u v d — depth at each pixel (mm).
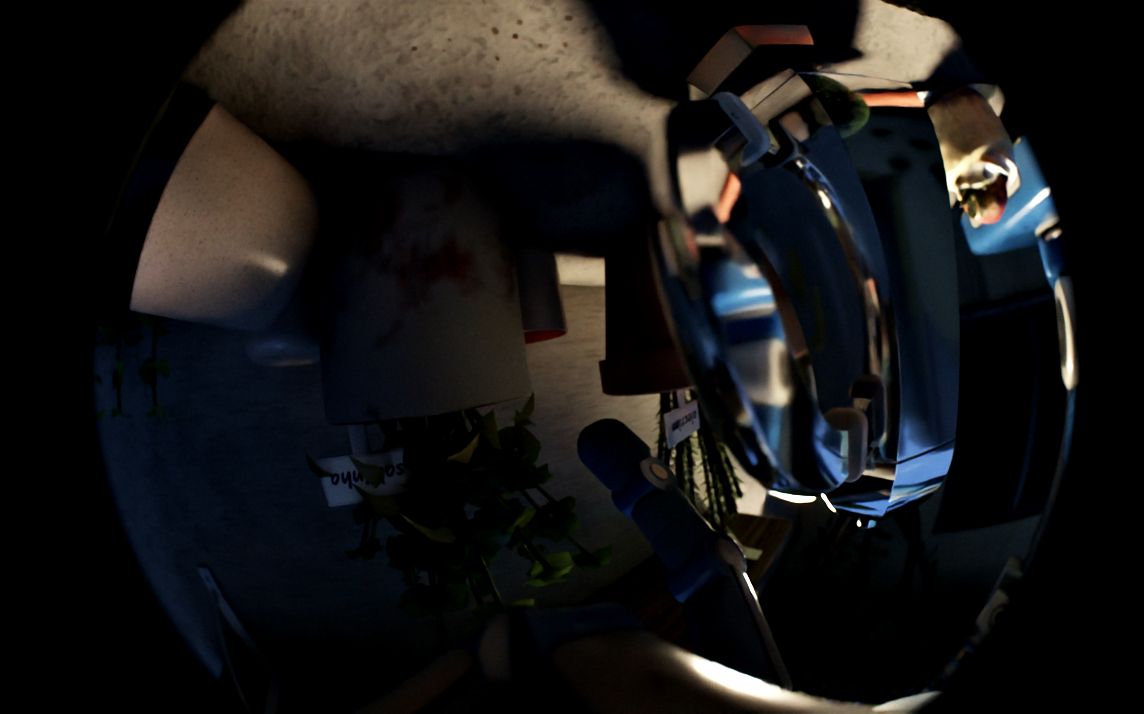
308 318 123
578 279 351
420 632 179
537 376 329
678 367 186
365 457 105
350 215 91
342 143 71
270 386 153
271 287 60
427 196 102
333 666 88
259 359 103
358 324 88
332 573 148
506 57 61
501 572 257
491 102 82
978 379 352
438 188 105
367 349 88
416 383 94
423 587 80
